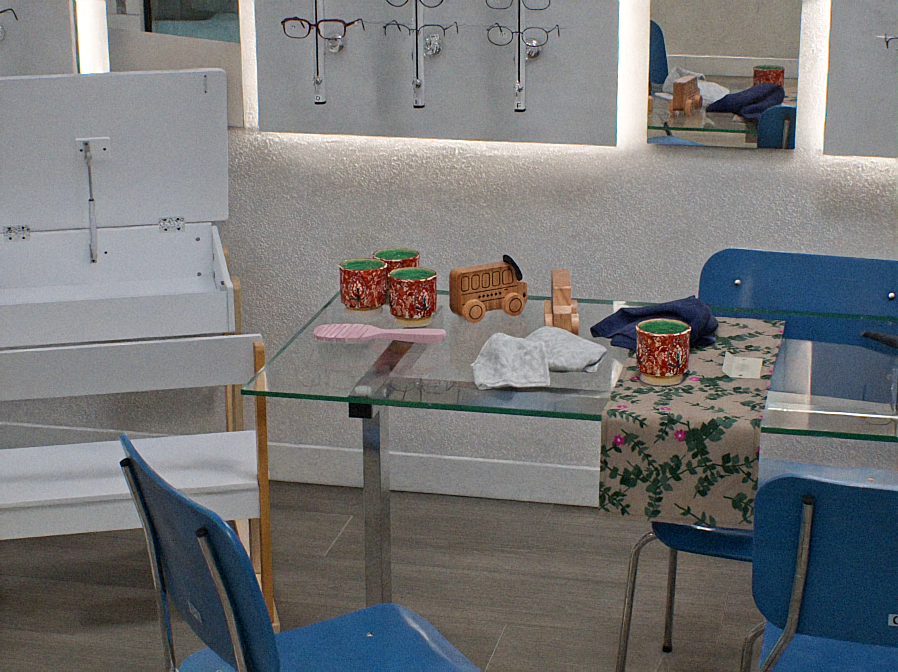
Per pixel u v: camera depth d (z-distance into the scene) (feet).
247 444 12.986
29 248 14.170
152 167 14.046
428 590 13.237
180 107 13.799
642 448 9.489
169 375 12.072
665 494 9.533
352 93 13.806
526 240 14.153
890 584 8.148
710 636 12.547
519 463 14.645
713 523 9.522
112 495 12.174
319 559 13.737
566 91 13.453
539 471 14.625
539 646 12.427
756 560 8.319
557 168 13.938
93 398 15.354
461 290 10.905
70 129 13.732
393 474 14.907
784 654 9.114
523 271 14.230
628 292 14.097
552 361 9.958
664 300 14.054
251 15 14.111
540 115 13.546
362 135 13.884
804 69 13.334
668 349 9.814
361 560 13.716
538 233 14.117
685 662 12.204
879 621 8.246
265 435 12.224
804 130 13.459
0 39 14.266
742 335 10.703
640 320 10.563
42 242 14.171
